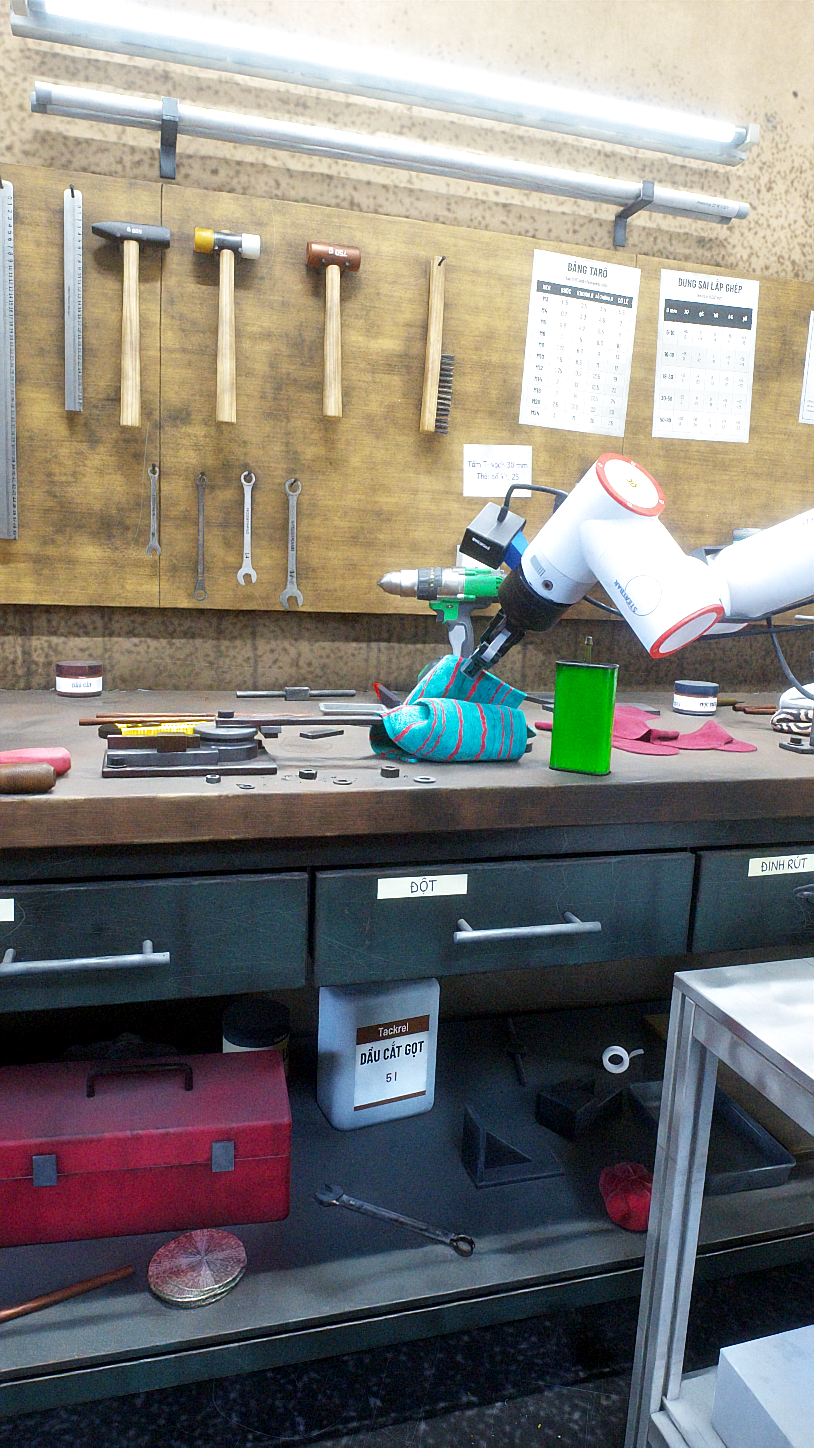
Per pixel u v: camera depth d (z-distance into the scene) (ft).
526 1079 5.261
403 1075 4.763
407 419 5.212
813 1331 3.375
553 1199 4.254
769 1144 4.572
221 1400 3.905
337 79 4.801
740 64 5.512
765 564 2.869
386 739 3.695
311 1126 4.735
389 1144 4.614
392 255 5.039
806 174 5.749
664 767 3.650
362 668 5.498
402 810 3.145
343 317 5.023
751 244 5.726
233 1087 4.189
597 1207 4.211
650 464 5.665
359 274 5.008
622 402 5.546
